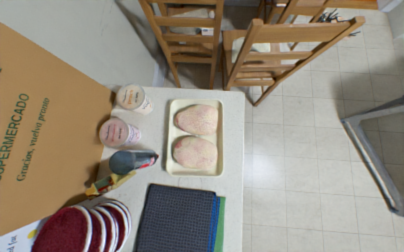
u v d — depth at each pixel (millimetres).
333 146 1222
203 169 323
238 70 714
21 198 208
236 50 907
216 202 328
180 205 324
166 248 309
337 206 1136
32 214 224
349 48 1389
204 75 1374
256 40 495
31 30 361
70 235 234
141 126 374
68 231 237
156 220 320
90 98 310
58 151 254
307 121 1267
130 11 785
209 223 316
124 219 306
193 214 320
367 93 1301
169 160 341
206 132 336
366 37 1406
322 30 451
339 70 1349
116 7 670
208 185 343
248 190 1175
